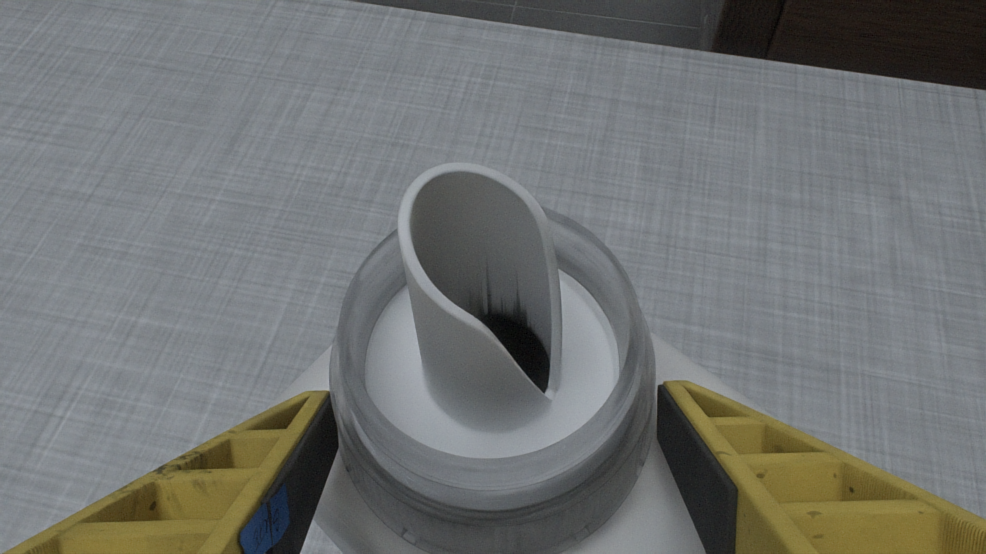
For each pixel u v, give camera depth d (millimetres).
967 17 587
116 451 395
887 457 395
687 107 538
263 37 578
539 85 550
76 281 454
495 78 554
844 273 459
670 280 456
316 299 447
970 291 453
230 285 453
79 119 528
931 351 430
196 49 570
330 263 462
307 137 520
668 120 531
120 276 456
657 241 472
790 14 612
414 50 570
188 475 109
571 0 1763
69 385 416
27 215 481
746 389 416
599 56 567
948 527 92
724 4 619
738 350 430
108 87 546
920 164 509
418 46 573
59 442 398
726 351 429
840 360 427
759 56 648
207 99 540
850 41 621
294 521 114
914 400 413
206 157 509
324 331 435
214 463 119
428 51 570
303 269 459
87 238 471
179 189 494
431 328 111
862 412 409
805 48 633
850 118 532
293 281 454
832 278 457
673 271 460
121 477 388
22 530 373
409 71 557
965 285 455
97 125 525
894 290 453
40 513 377
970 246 471
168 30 582
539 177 501
